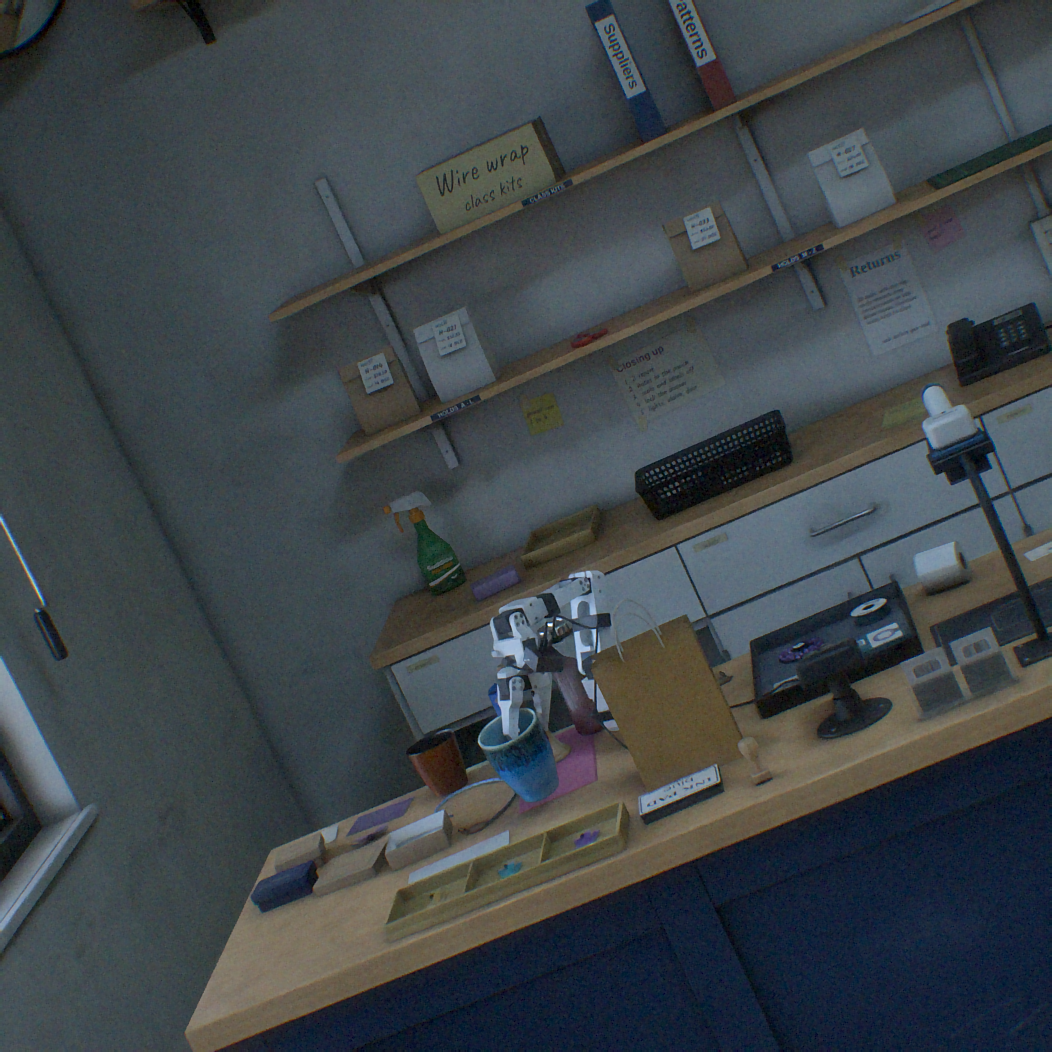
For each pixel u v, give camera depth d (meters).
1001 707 2.832
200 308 5.025
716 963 2.966
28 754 4.036
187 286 5.016
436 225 4.949
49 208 4.998
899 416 4.625
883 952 2.960
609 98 4.863
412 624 4.827
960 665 2.876
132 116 4.940
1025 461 4.526
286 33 4.878
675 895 2.949
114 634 4.575
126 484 5.027
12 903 3.649
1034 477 4.532
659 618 4.649
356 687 5.198
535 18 4.836
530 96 4.873
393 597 5.144
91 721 4.272
